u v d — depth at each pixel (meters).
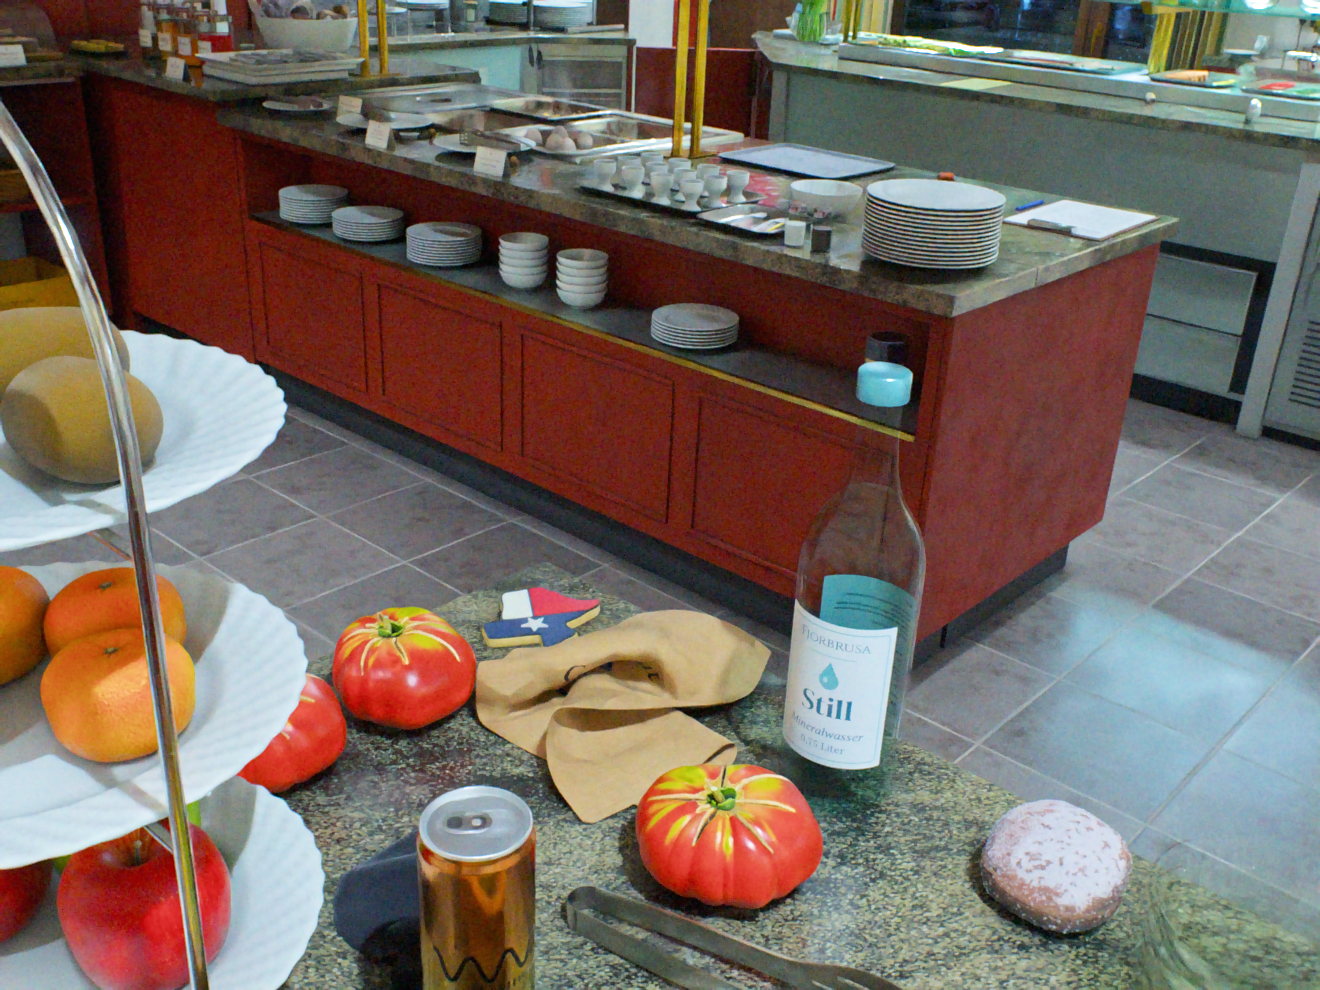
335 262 3.529
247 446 0.532
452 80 4.179
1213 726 2.608
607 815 0.862
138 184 4.136
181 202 3.988
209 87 3.652
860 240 2.564
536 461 3.190
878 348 2.515
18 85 4.298
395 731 0.940
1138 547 3.328
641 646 0.960
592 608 1.095
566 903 0.789
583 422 3.038
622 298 3.136
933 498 2.460
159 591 0.622
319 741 0.854
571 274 3.001
